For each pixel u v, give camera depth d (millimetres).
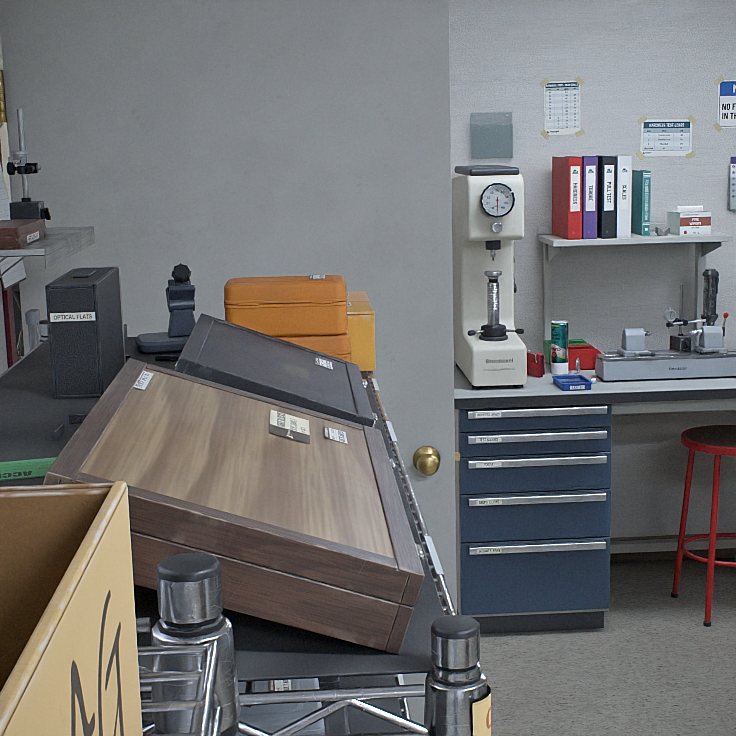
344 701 642
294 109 2828
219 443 813
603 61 4725
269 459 812
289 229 2876
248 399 969
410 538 728
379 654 679
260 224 2873
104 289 1411
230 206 2863
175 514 655
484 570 4297
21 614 385
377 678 1189
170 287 1659
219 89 2815
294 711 991
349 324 1485
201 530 658
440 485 2997
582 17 4691
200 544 659
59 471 652
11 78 2799
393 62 2815
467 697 641
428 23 2801
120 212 2859
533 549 4259
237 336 1245
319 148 2845
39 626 269
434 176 2863
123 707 360
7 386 1455
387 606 671
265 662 672
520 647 4269
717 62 4751
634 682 3977
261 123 2831
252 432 869
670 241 4540
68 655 284
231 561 662
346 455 887
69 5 2774
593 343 4920
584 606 4344
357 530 717
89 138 2828
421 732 647
